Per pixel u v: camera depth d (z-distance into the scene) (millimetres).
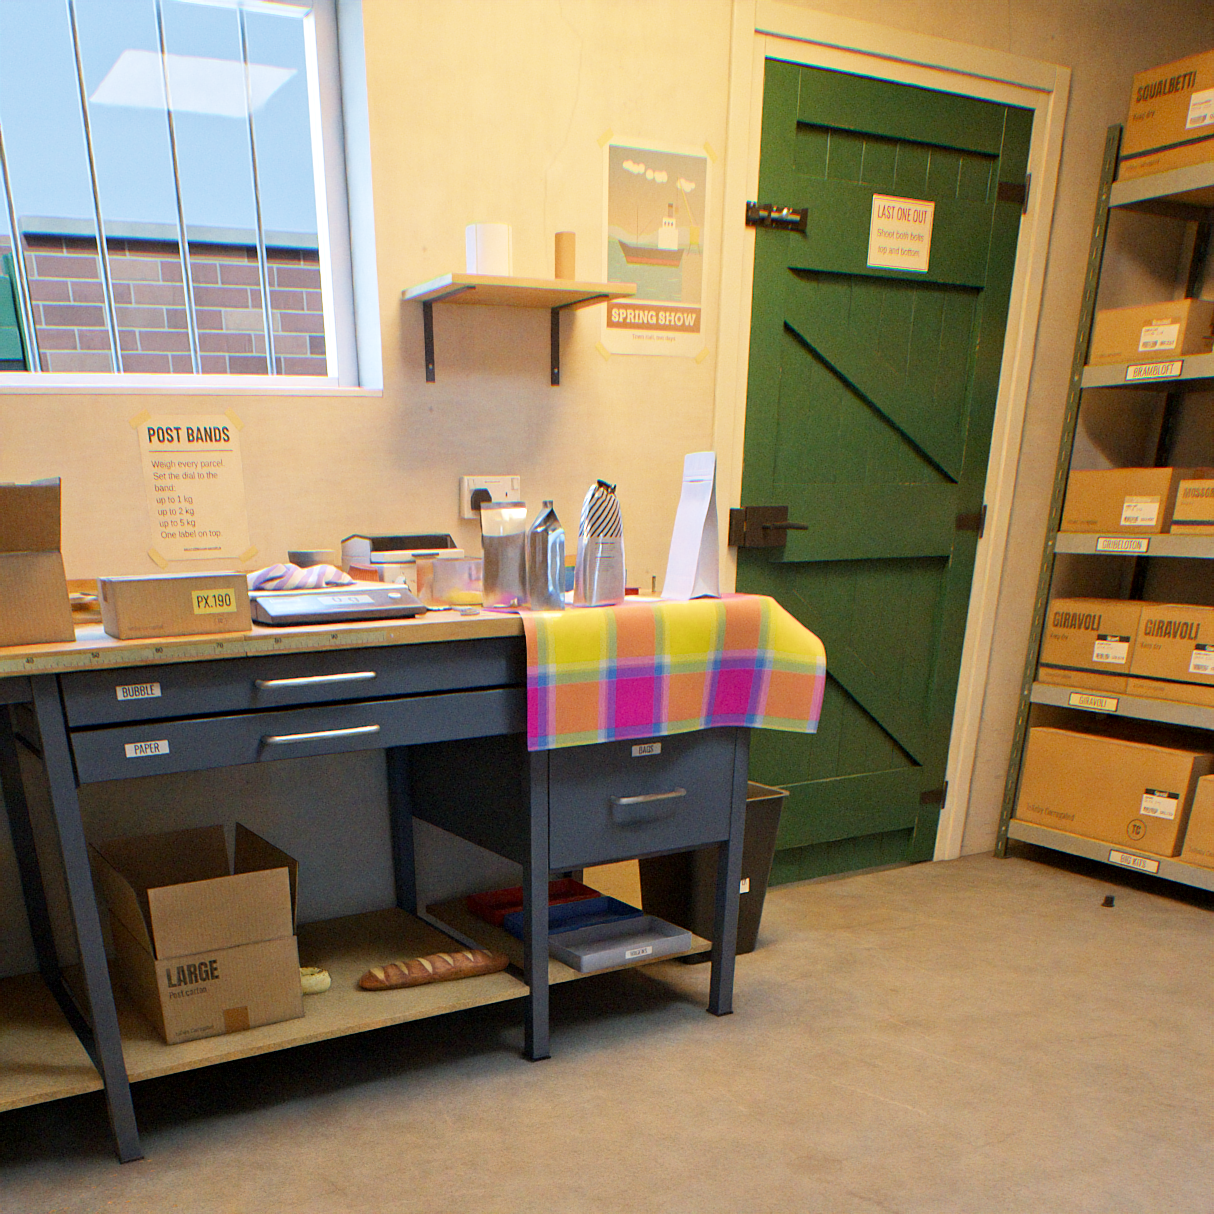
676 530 2407
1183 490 3161
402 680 2114
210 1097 2480
